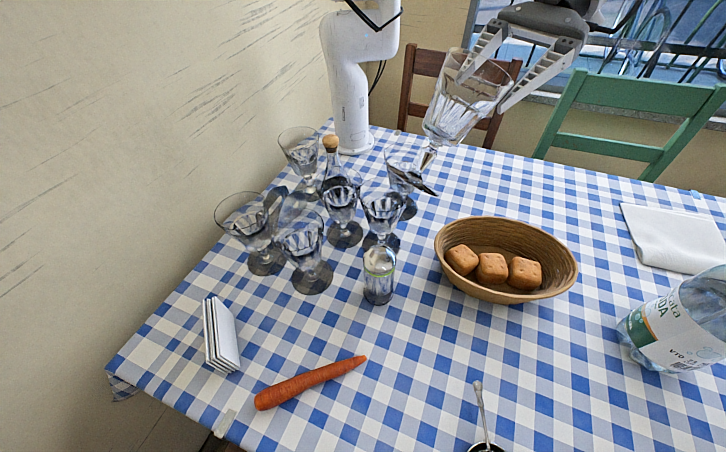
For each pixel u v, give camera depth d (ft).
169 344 1.582
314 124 3.343
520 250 1.867
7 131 1.143
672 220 2.045
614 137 3.765
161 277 1.990
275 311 1.690
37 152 1.240
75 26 1.242
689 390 1.397
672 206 2.153
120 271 1.714
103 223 1.557
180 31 1.655
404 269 1.854
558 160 4.258
